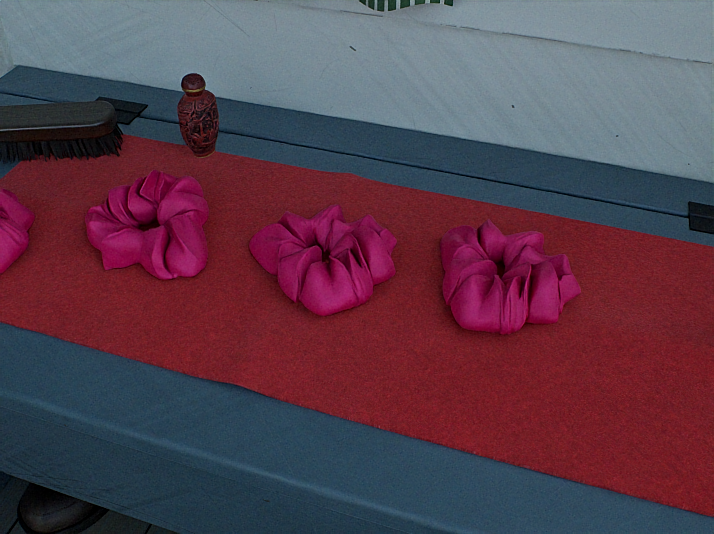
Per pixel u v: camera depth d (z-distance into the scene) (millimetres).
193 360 480
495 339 494
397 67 674
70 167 650
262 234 549
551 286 489
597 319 504
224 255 558
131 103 740
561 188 632
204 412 452
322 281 495
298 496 423
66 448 554
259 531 541
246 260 554
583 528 393
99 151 658
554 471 417
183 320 507
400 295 526
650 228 590
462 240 533
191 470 508
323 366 476
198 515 557
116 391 464
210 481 510
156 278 540
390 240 545
